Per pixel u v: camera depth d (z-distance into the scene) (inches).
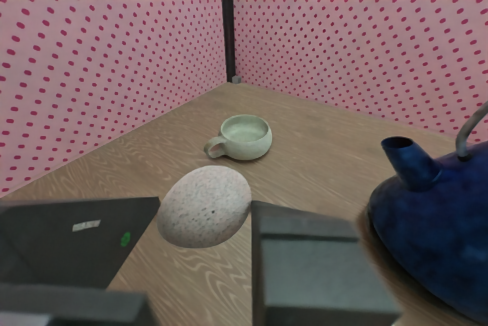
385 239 8.51
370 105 20.25
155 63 18.79
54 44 12.48
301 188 13.37
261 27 22.58
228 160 15.74
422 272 7.24
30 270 2.25
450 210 6.61
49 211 2.44
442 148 16.46
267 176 14.30
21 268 2.16
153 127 19.87
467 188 6.36
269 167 15.03
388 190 9.25
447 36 14.37
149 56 18.02
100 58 14.87
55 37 12.39
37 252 2.31
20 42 11.27
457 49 14.43
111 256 3.59
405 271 8.09
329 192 13.06
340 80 20.64
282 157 15.91
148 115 20.42
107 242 3.48
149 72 18.64
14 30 10.92
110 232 3.55
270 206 3.28
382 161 15.34
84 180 14.30
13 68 11.44
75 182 14.16
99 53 14.69
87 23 13.43
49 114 13.63
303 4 18.74
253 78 27.53
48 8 11.67
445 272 6.68
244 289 8.87
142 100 19.17
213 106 23.34
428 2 13.99
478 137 16.53
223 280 9.16
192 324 7.96
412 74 16.80
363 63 18.51
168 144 17.56
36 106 12.91
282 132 18.75
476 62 14.23
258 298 2.02
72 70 13.75
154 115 21.05
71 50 13.28
